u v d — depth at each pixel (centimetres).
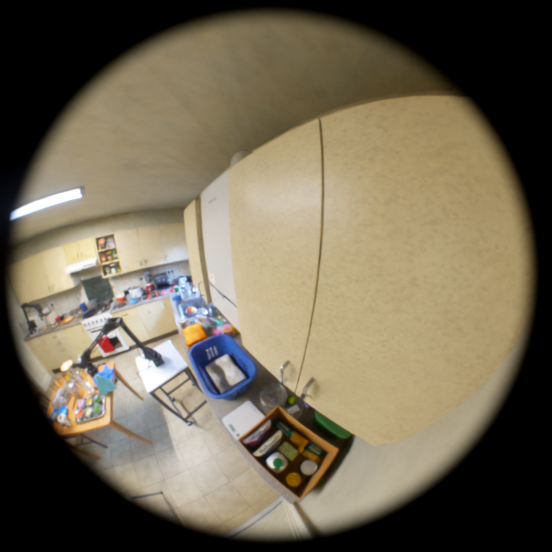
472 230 5.2
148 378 68.1
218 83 18.5
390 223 12.5
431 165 6.6
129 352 158.0
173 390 111.2
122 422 56.1
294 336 30.1
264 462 32.6
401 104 5.3
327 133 13.8
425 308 10.7
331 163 15.4
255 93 25.1
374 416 16.2
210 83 17.8
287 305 29.5
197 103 25.1
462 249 6.5
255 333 44.7
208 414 105.8
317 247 21.1
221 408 61.1
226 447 73.5
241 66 13.5
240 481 42.1
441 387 7.7
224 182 42.4
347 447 32.5
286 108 33.0
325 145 14.8
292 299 28.0
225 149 63.7
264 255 31.4
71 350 72.2
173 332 224.3
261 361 47.7
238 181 32.5
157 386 65.2
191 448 63.9
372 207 13.6
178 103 22.2
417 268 11.1
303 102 28.9
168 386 127.3
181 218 233.5
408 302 12.4
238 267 42.2
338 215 17.2
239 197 33.7
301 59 11.1
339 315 20.6
